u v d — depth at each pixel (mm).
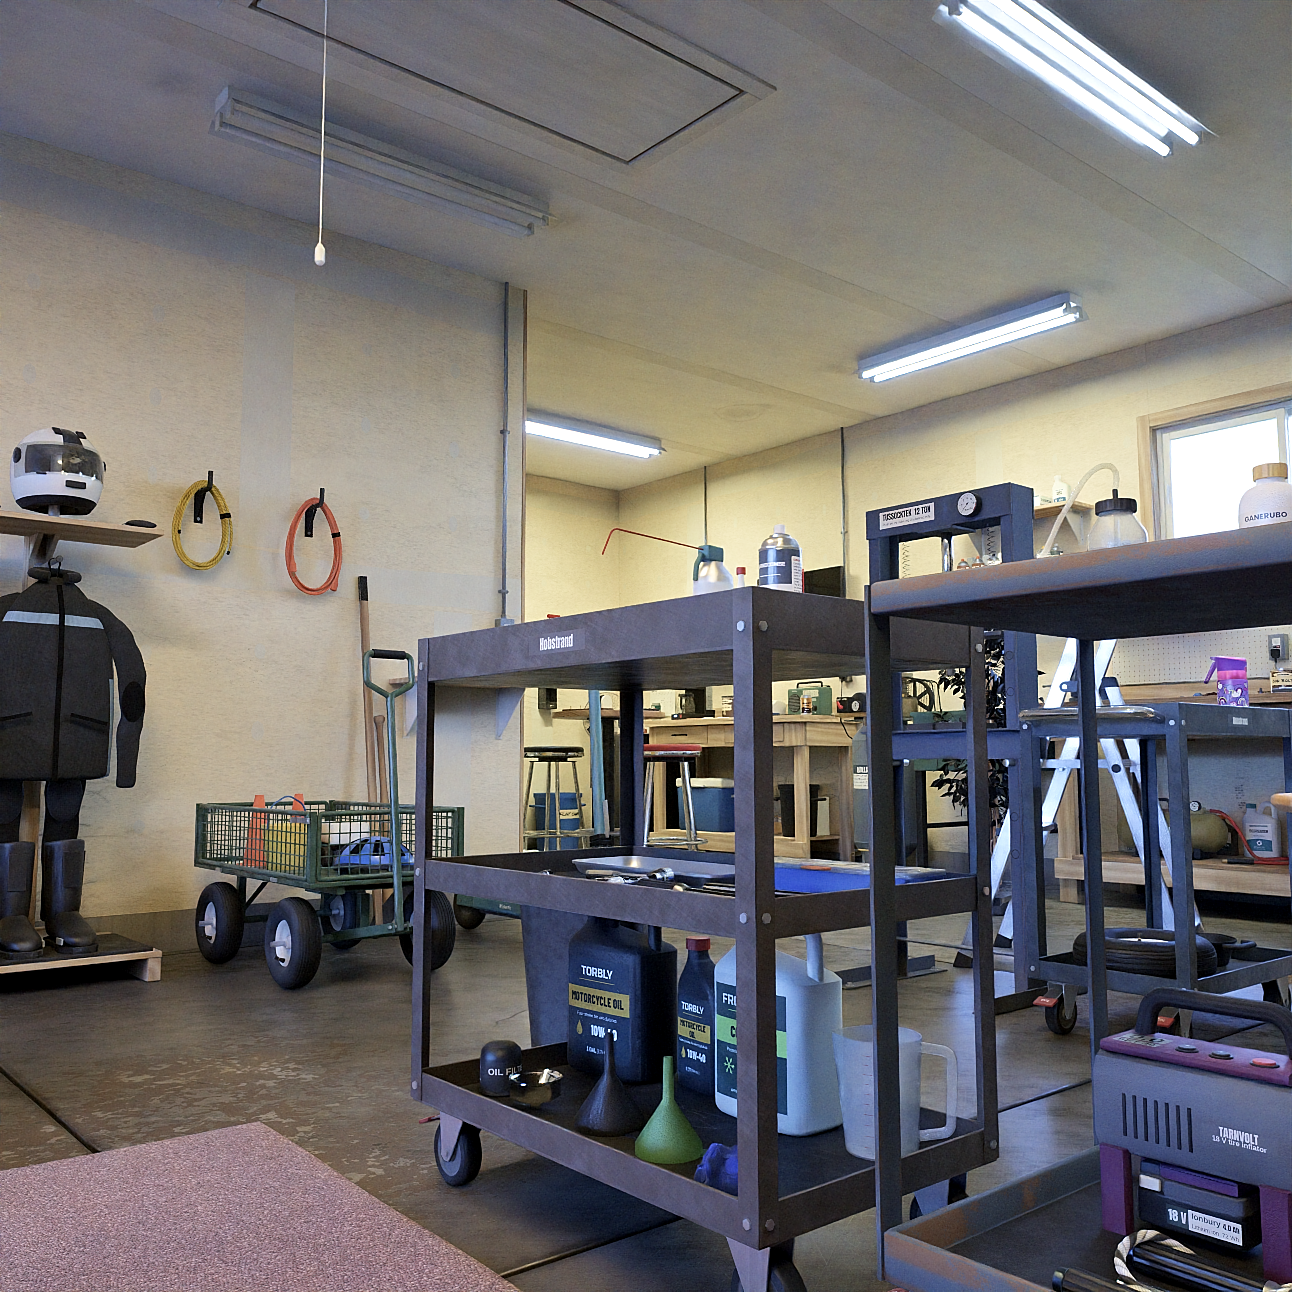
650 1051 1897
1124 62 3569
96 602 3725
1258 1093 1191
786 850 6941
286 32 3392
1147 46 3490
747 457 8135
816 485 7630
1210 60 3561
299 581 4429
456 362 5020
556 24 3361
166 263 4258
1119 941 2743
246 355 4425
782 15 3339
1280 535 944
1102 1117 1310
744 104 3769
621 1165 1452
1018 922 3180
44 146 4019
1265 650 5417
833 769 7380
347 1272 1506
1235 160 4155
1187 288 5282
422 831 1865
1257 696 4780
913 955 3976
